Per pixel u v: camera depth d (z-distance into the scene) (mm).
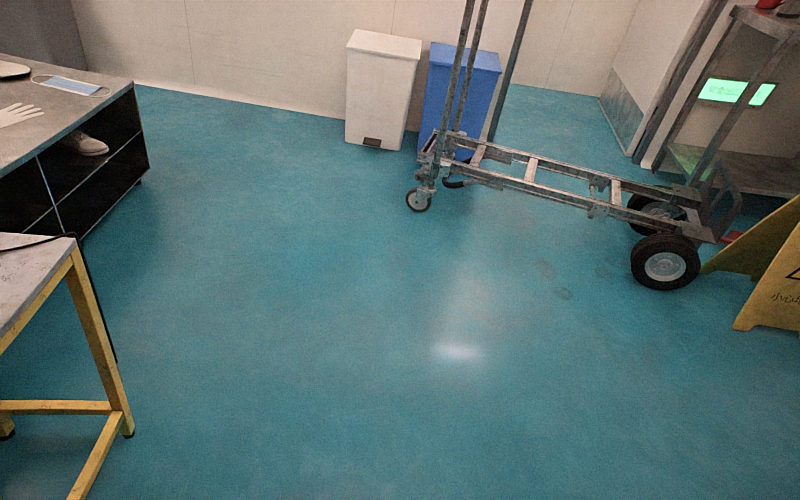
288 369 1607
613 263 2290
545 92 3921
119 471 1306
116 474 1300
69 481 1279
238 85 3052
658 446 1578
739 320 2029
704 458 1571
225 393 1513
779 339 2044
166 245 1984
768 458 1612
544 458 1490
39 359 1527
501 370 1721
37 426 1375
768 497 1515
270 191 2370
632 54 3375
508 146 3093
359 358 1677
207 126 2775
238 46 2909
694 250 2033
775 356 1965
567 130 3401
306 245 2096
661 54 2952
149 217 2103
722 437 1641
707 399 1751
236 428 1432
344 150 2778
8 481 1275
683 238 2061
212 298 1799
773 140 2975
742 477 1546
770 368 1912
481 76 2539
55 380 1480
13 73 1888
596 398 1686
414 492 1359
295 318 1776
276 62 2945
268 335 1702
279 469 1359
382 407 1545
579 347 1855
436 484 1384
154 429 1401
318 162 2639
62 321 1642
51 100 1812
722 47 2597
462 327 1851
